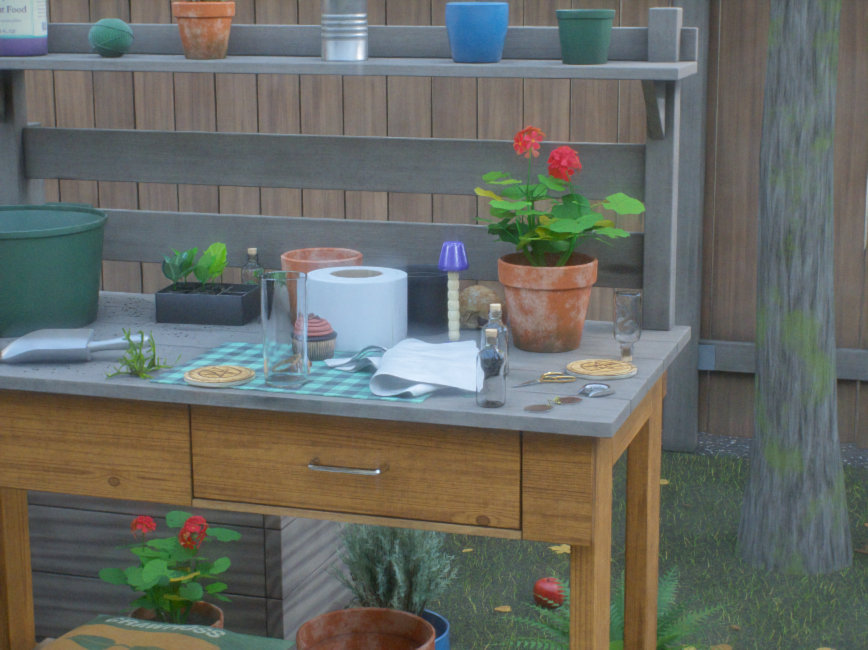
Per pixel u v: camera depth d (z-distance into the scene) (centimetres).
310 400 226.0
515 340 254.6
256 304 277.5
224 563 327.0
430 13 508.3
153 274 555.1
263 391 230.2
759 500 405.1
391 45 273.9
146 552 335.2
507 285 250.8
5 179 297.4
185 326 271.5
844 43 473.4
